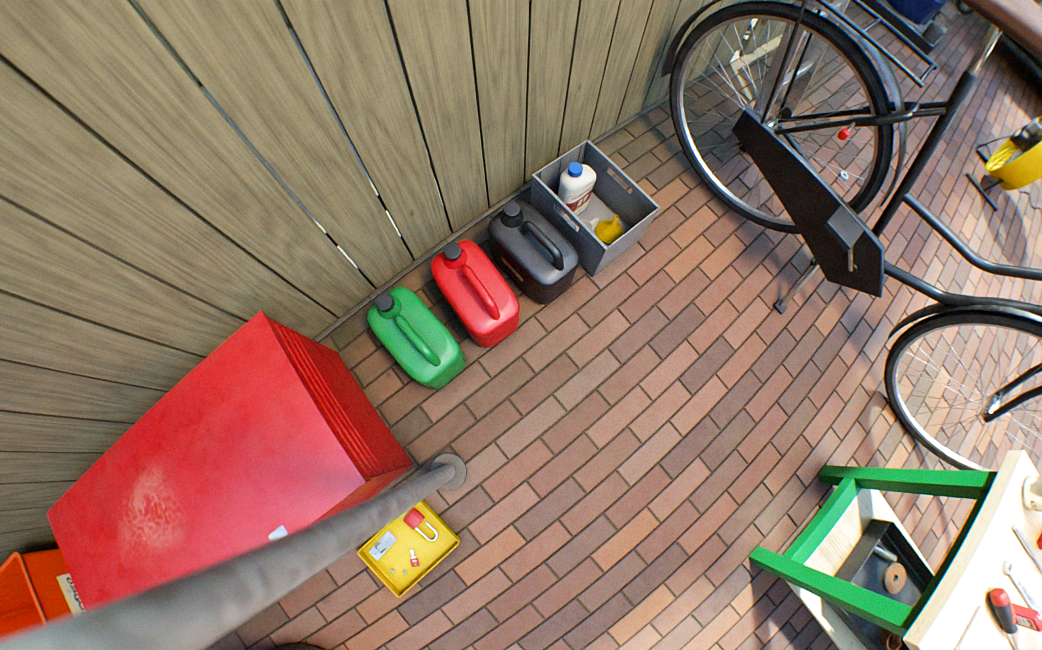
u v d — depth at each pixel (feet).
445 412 3.613
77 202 1.228
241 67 1.383
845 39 1.986
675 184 4.277
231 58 1.319
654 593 3.121
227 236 2.112
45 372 1.598
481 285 3.120
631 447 3.504
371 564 3.161
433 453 3.511
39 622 2.543
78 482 2.049
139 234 1.592
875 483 2.623
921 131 4.723
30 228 1.116
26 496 1.991
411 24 1.784
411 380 3.713
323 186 2.324
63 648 0.263
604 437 3.539
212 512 2.043
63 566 2.372
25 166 0.961
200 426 2.194
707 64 4.506
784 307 3.814
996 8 1.064
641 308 3.871
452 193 3.401
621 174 3.564
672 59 3.506
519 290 3.931
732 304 3.884
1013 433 3.338
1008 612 1.139
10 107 0.800
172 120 1.331
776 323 3.814
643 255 4.049
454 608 3.113
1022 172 3.567
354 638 3.006
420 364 3.152
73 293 1.480
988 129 4.879
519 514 3.356
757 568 3.141
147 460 2.119
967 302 2.217
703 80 4.787
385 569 3.197
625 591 3.137
